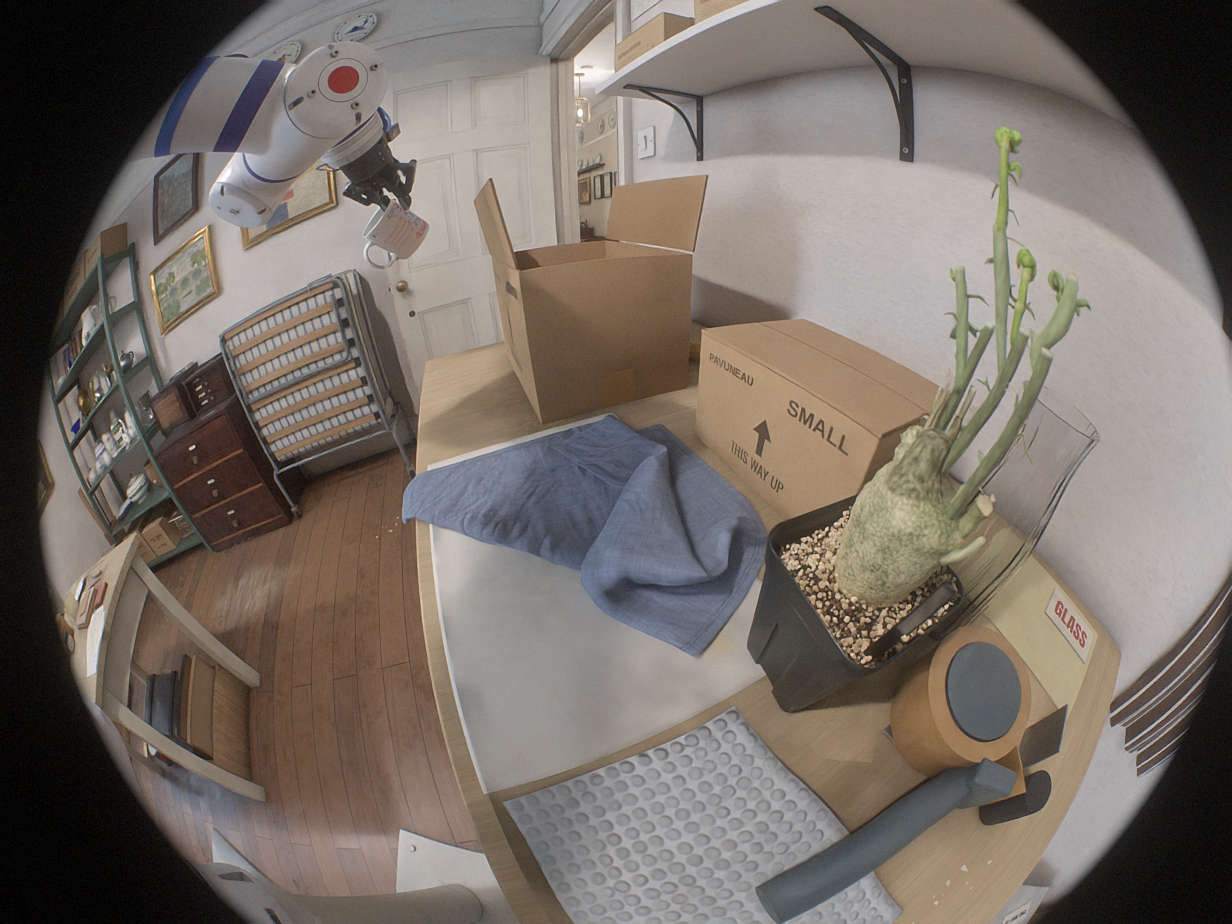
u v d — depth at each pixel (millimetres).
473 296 1574
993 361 297
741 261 639
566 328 419
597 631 259
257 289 1050
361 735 749
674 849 133
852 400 254
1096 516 195
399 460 1861
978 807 105
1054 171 110
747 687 222
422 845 513
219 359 931
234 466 1108
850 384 276
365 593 1181
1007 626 215
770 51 258
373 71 109
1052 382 230
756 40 233
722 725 202
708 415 414
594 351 453
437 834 562
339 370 1267
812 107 338
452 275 1463
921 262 337
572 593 285
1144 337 92
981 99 128
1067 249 150
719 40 249
